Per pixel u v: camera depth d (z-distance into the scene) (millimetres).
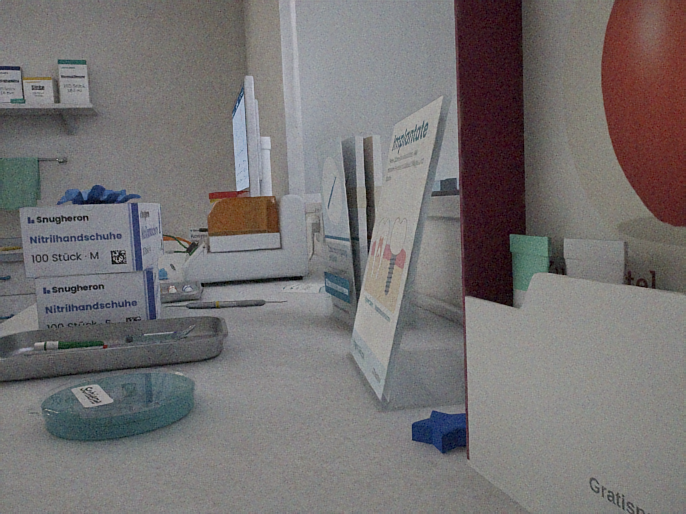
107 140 2761
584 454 232
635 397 205
